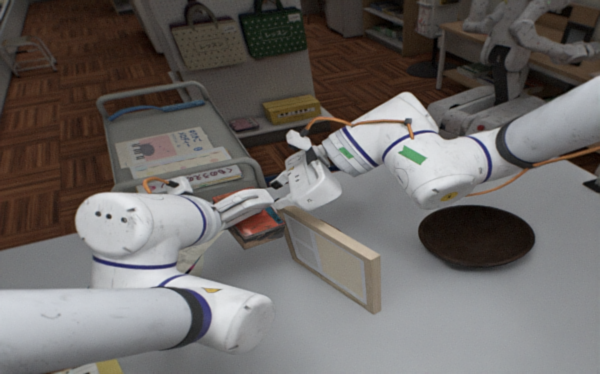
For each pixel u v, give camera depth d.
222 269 1.033
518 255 0.924
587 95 0.474
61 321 0.320
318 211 1.185
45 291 0.339
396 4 4.510
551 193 1.190
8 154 3.230
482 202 1.176
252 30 2.569
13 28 5.461
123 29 5.702
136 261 0.537
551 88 3.200
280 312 0.924
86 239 0.524
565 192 1.190
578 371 0.783
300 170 0.763
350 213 1.171
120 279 0.540
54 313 0.319
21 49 5.263
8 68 4.512
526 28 2.057
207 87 2.874
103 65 4.649
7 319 0.287
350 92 3.754
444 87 3.727
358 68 4.176
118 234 0.510
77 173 2.966
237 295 0.521
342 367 0.816
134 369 0.837
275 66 2.917
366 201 1.208
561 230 1.073
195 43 2.484
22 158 3.171
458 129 2.597
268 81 2.986
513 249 0.984
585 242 1.036
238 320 0.495
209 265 1.046
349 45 4.711
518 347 0.828
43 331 0.306
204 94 1.783
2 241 2.444
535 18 2.045
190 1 2.441
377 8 4.518
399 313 0.905
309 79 3.079
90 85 4.219
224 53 2.583
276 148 3.080
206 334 0.492
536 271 0.974
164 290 0.456
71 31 5.767
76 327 0.330
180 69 2.722
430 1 3.452
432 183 0.625
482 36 2.984
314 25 5.364
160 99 3.863
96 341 0.348
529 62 2.681
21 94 4.137
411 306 0.917
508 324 0.869
